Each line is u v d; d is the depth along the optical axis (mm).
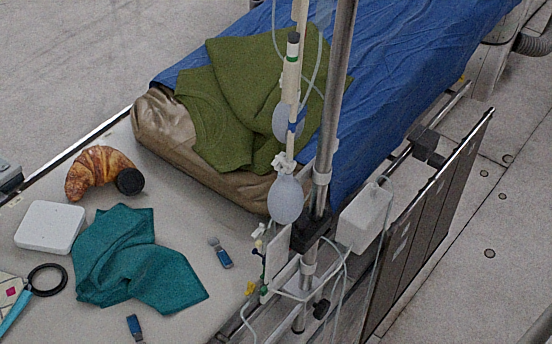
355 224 1283
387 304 1829
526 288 2292
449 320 2193
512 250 2395
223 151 1391
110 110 2757
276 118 1020
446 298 2248
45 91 2811
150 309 1234
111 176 1407
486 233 2439
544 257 2382
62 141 2627
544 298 2269
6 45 2996
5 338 1180
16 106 2742
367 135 1465
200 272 1292
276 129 1030
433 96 1655
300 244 1115
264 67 1570
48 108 2745
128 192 1391
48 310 1221
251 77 1538
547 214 2515
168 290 1257
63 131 2663
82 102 2779
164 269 1284
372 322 1775
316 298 1312
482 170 2646
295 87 766
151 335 1199
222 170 1354
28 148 2593
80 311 1223
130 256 1263
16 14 3149
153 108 1491
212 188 1404
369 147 1479
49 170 1485
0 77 2853
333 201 1418
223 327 1258
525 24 3317
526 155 2714
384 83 1556
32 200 1386
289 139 844
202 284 1275
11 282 1236
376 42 1657
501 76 3039
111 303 1235
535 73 3067
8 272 1269
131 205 1391
